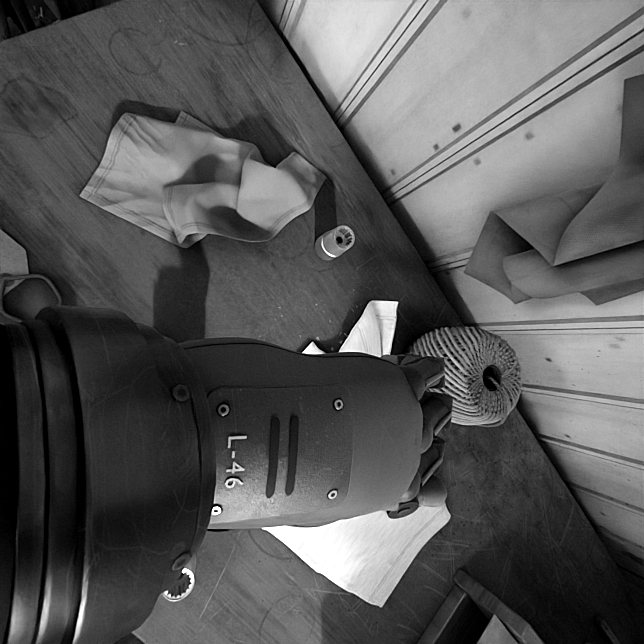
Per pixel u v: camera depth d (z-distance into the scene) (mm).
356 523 385
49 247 292
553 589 520
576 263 269
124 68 320
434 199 416
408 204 453
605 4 219
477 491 469
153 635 309
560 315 392
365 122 418
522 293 356
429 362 141
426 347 385
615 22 221
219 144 345
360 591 387
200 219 305
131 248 316
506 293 391
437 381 140
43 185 292
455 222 416
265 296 364
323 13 366
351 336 389
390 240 430
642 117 225
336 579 373
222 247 348
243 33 367
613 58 229
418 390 111
